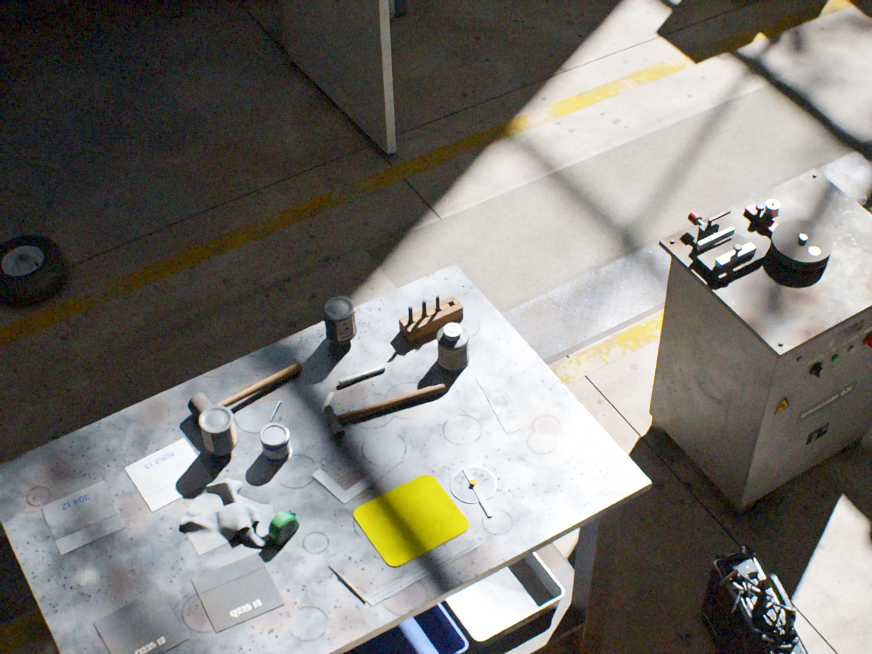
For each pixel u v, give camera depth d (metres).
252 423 3.493
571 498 3.304
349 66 5.522
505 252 5.176
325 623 3.064
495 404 3.521
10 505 3.311
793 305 3.744
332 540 3.229
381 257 5.169
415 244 5.217
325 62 5.730
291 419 3.501
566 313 4.937
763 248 3.912
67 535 3.243
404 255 5.175
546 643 3.723
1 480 3.368
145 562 3.188
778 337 3.658
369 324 3.738
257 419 3.503
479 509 3.287
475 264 5.132
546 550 3.946
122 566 3.180
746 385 3.886
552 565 3.908
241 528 3.241
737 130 5.697
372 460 3.401
